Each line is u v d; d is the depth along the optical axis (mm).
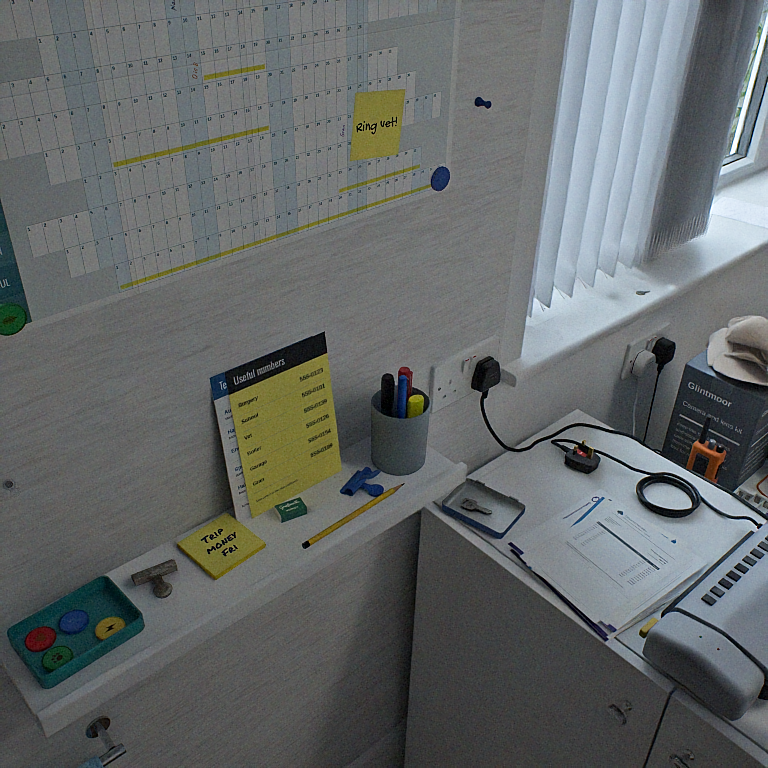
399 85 948
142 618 898
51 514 885
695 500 1314
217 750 1299
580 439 1453
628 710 1099
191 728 1227
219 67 787
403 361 1180
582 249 1575
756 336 1436
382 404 1101
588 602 1136
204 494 1028
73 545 924
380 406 1141
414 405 1092
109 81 723
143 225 807
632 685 1080
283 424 1044
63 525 902
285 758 1455
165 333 881
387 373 1088
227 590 958
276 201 902
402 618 1517
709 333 1908
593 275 1562
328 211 960
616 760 1163
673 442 1616
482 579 1253
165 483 976
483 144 1091
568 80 1312
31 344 783
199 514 1038
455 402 1318
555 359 1403
